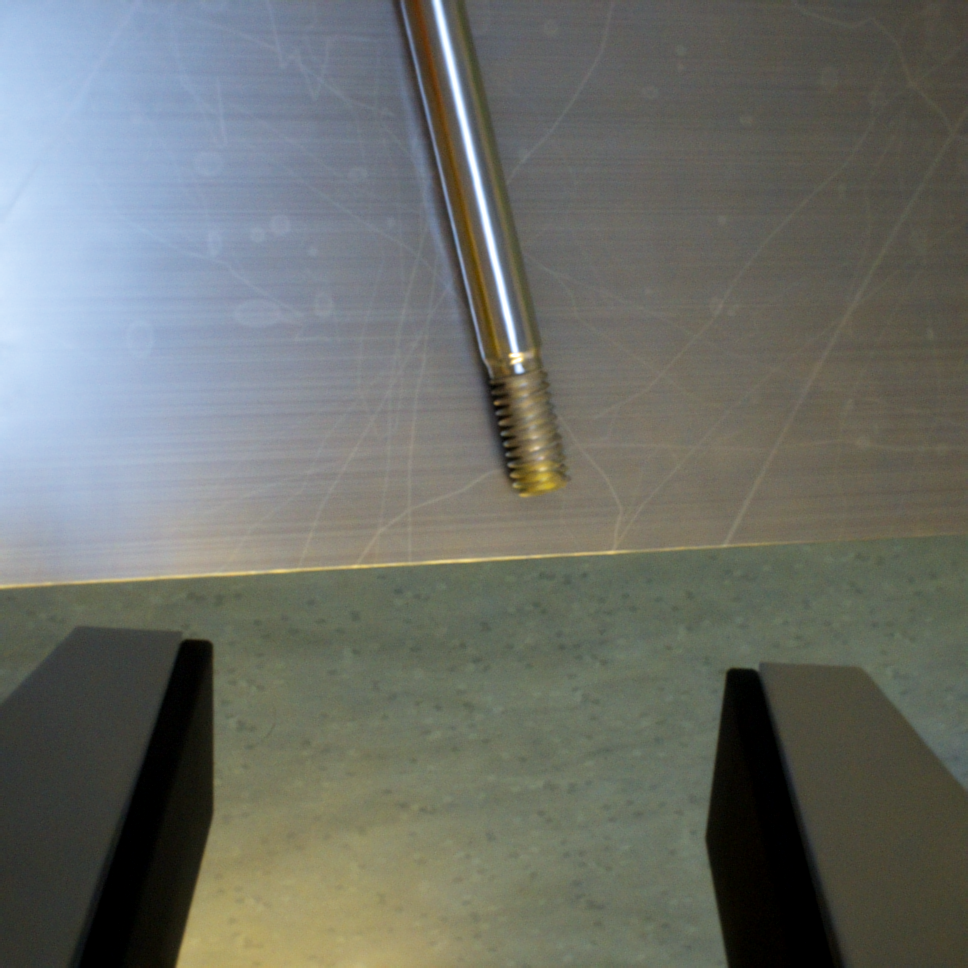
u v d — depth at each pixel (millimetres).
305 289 236
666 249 249
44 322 227
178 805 103
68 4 226
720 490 253
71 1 226
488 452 244
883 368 259
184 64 230
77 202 227
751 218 253
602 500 249
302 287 236
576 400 247
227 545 235
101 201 228
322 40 235
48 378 227
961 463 264
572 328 246
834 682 113
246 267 234
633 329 249
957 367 263
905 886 93
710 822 118
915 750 106
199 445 233
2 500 227
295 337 236
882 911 91
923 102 259
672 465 251
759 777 104
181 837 105
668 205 249
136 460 231
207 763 115
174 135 230
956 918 91
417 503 241
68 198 227
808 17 254
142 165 229
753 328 254
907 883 94
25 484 227
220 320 233
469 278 237
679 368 251
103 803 96
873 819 99
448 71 232
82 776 99
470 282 237
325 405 237
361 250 238
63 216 227
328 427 238
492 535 245
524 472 239
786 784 104
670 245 250
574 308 246
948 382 262
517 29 242
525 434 238
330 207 236
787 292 255
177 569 233
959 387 263
